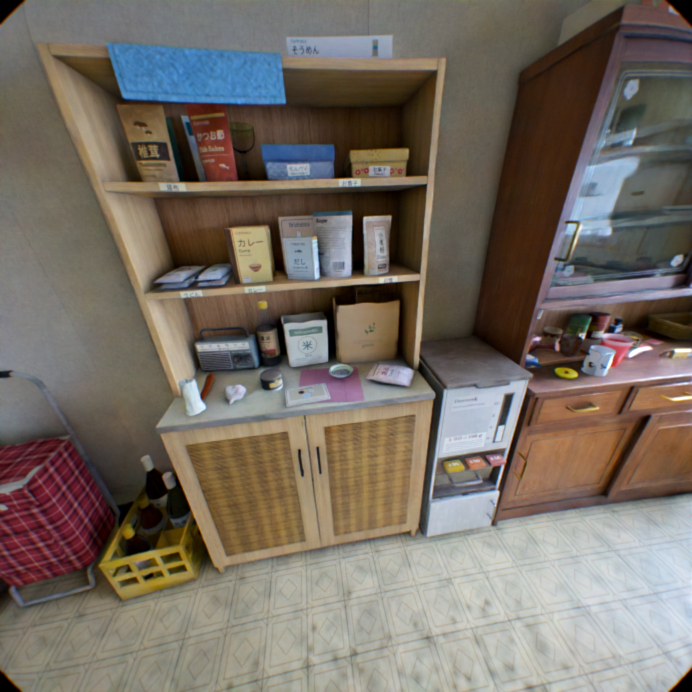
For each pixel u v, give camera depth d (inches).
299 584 47.62
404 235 41.42
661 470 55.02
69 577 50.86
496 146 41.84
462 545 52.06
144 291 33.37
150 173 31.08
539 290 38.28
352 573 48.69
